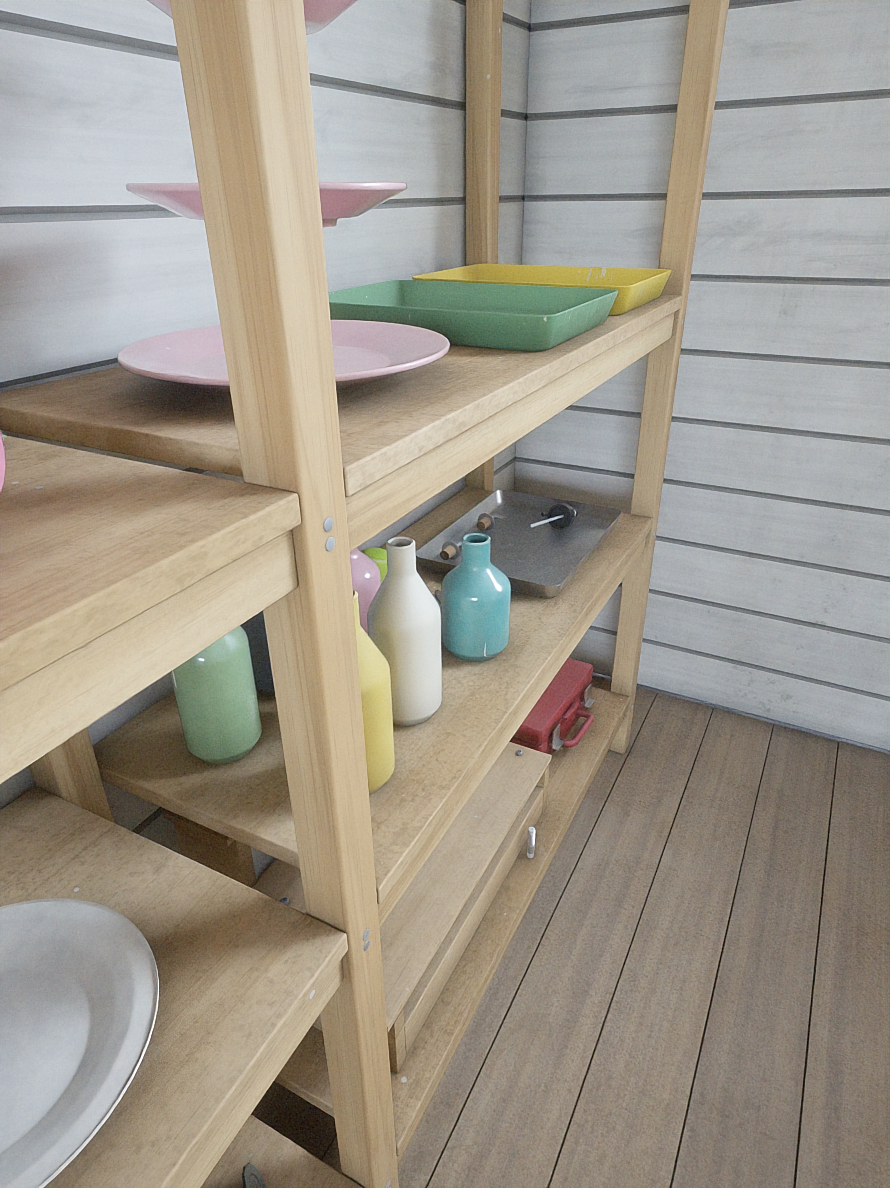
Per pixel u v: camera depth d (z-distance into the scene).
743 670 1.540
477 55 1.072
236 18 0.301
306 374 0.375
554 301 0.888
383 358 0.633
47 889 0.589
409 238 1.055
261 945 0.542
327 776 0.484
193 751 0.704
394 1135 0.736
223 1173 0.736
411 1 0.951
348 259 0.945
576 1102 0.923
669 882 1.203
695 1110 0.911
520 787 1.060
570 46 1.223
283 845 0.624
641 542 1.231
